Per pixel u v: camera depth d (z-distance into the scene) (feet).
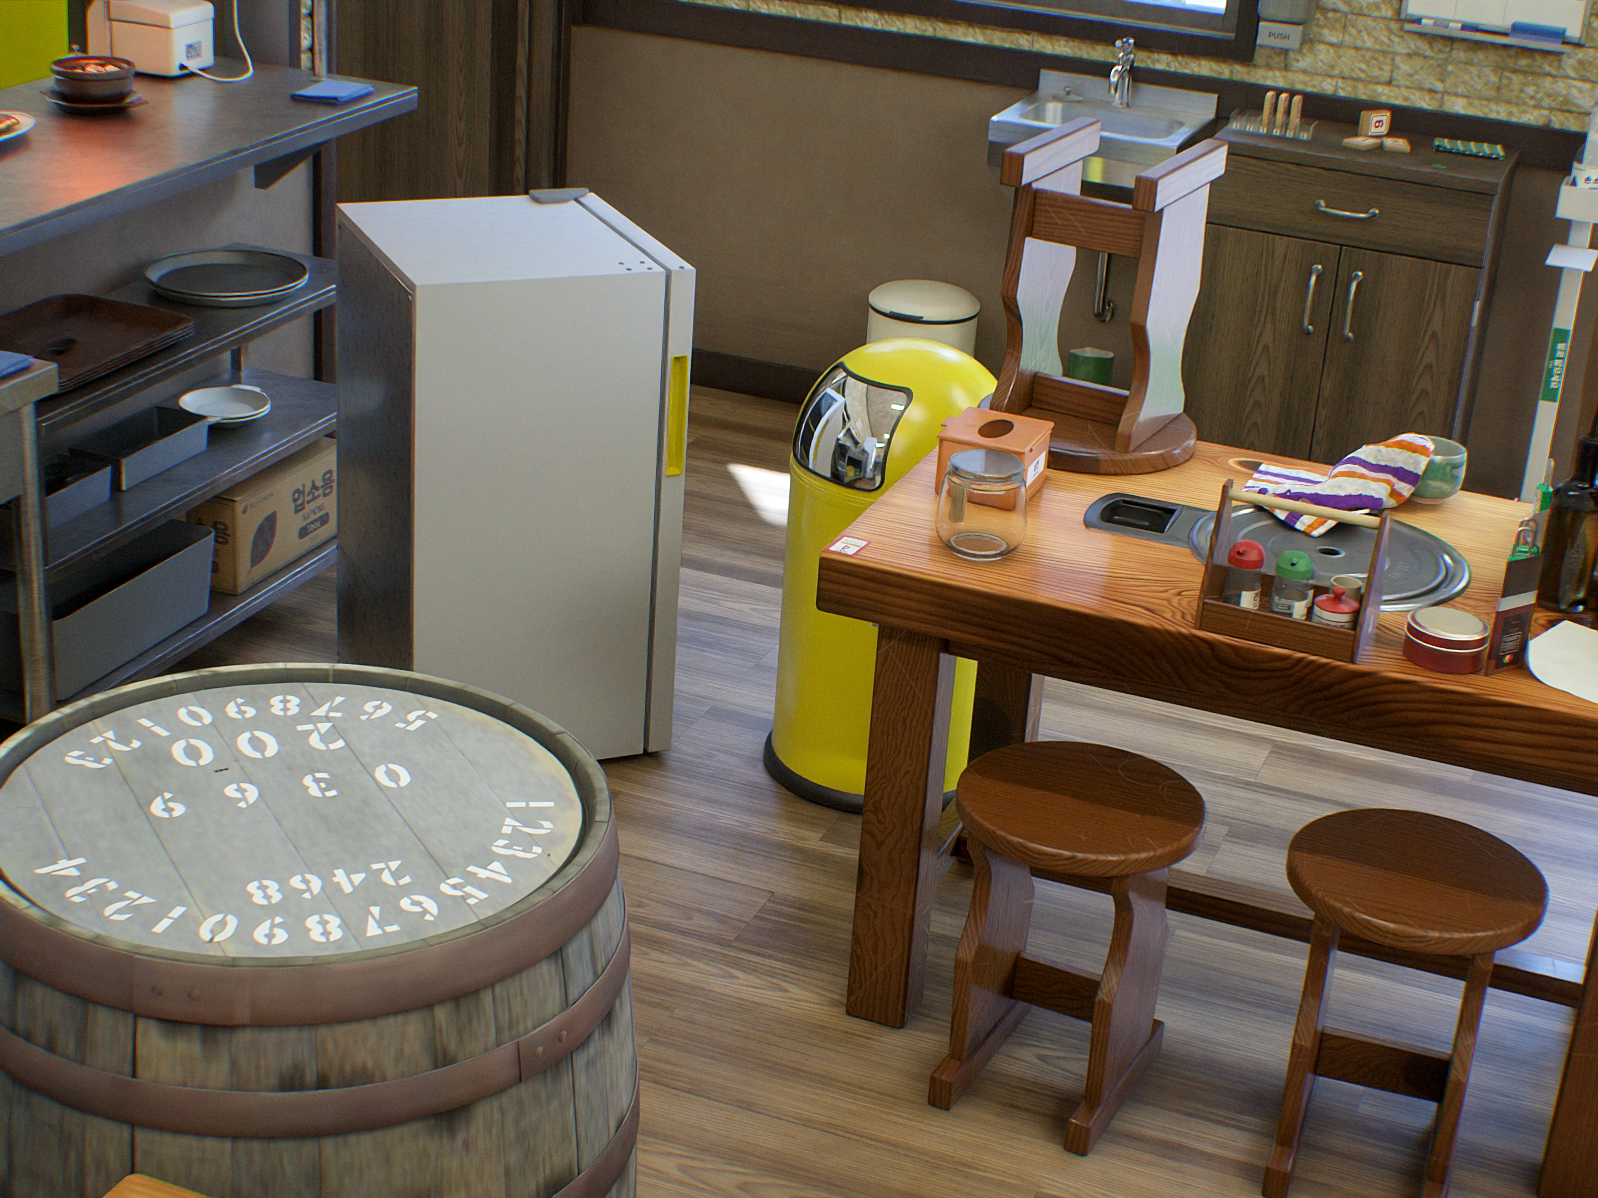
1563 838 13.966
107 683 13.408
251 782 7.424
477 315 12.575
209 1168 6.599
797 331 19.648
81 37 21.058
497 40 19.080
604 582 13.481
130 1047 6.530
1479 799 14.338
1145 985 11.179
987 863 10.849
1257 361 17.181
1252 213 16.832
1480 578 11.022
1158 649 10.351
